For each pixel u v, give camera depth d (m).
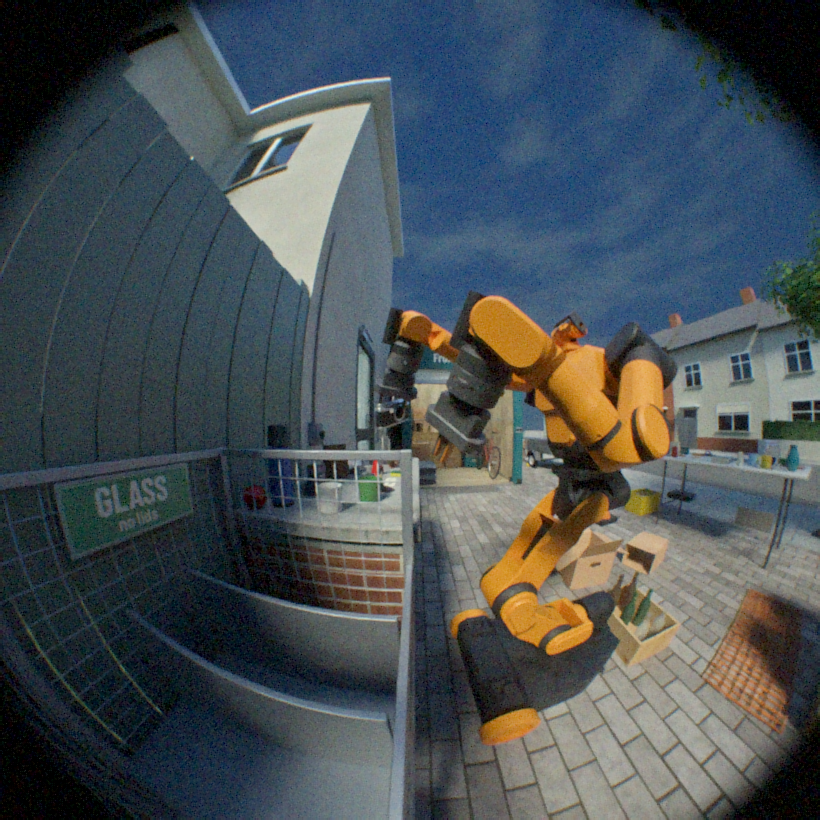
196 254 0.308
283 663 0.308
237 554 0.490
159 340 0.280
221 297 0.450
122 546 0.173
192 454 0.382
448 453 0.420
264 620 0.305
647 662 0.371
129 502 0.197
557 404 0.268
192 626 0.270
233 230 0.394
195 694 0.125
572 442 0.507
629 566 1.069
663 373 0.299
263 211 1.002
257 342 0.673
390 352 0.563
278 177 0.989
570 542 0.487
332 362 1.460
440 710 0.446
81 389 0.119
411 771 0.105
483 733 0.289
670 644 0.382
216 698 0.124
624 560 1.157
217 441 0.508
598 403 0.232
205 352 0.433
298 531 0.530
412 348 0.538
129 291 0.171
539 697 0.360
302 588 0.554
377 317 3.096
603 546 0.964
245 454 0.488
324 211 1.013
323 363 1.306
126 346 0.199
